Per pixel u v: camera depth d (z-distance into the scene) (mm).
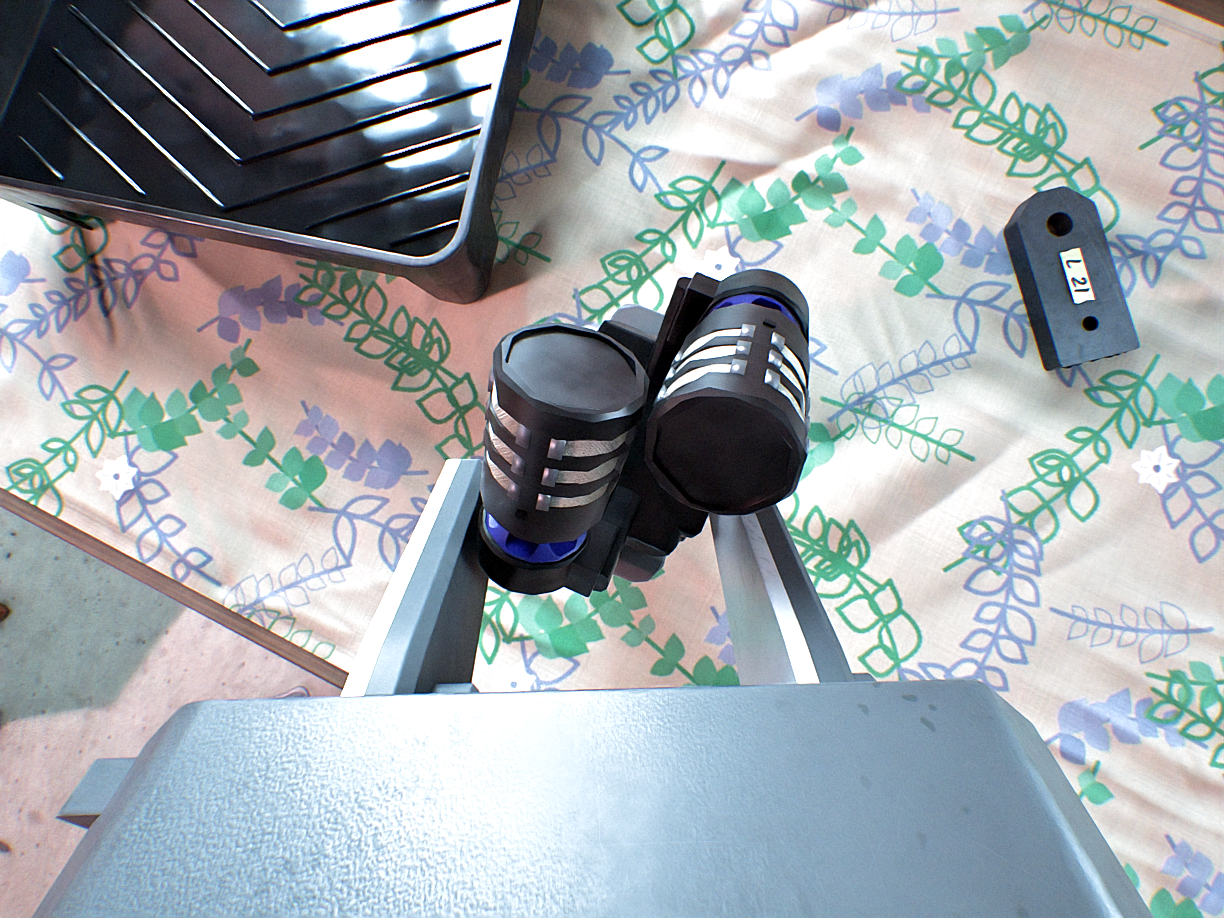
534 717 53
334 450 268
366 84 251
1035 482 254
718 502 77
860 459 258
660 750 51
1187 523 250
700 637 256
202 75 254
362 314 271
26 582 1159
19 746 1139
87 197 214
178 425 272
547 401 65
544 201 271
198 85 253
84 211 239
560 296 268
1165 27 264
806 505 257
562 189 271
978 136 264
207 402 272
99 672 1142
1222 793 243
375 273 272
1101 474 253
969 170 264
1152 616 248
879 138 266
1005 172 263
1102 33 265
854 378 260
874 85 268
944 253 262
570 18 276
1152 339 256
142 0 260
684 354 82
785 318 84
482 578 106
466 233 207
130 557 270
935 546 254
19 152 250
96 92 253
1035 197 251
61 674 1144
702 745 51
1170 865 242
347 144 247
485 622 260
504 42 211
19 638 1152
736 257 266
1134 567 250
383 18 256
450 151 246
